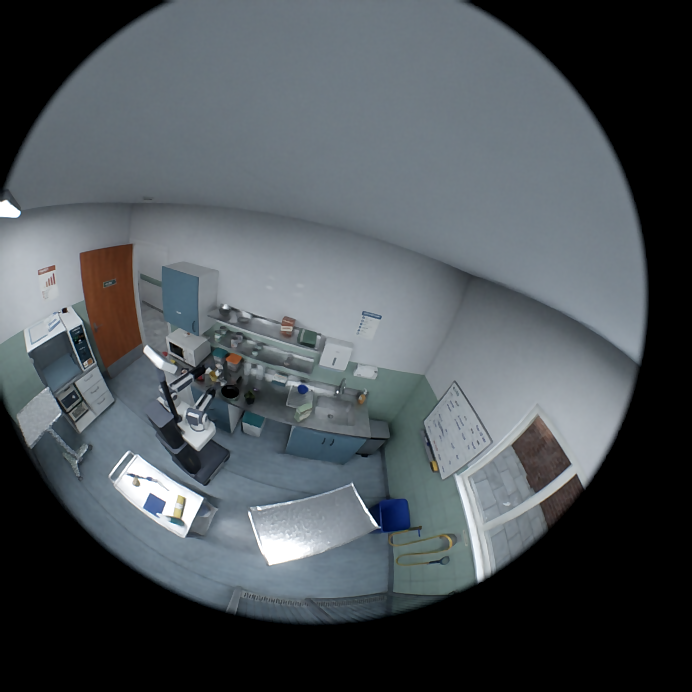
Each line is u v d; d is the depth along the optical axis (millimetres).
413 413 1849
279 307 1903
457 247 522
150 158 205
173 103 75
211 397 1306
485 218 194
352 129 125
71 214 751
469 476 681
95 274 1328
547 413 357
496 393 863
